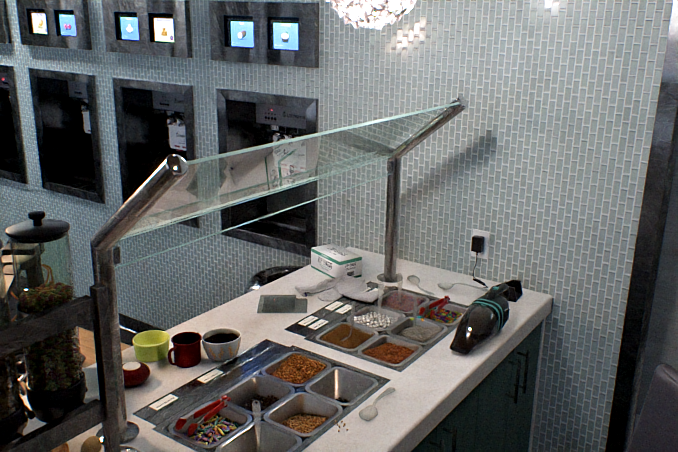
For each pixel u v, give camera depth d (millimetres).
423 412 1868
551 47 2446
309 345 2226
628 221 2437
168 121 3947
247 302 2541
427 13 2681
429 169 2837
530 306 2550
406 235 2975
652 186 2360
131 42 3623
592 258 2540
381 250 3069
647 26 2261
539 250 2650
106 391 1422
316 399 1925
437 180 2827
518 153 2606
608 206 2464
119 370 1691
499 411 2454
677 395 1714
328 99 3041
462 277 2814
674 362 2528
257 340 2253
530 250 2670
